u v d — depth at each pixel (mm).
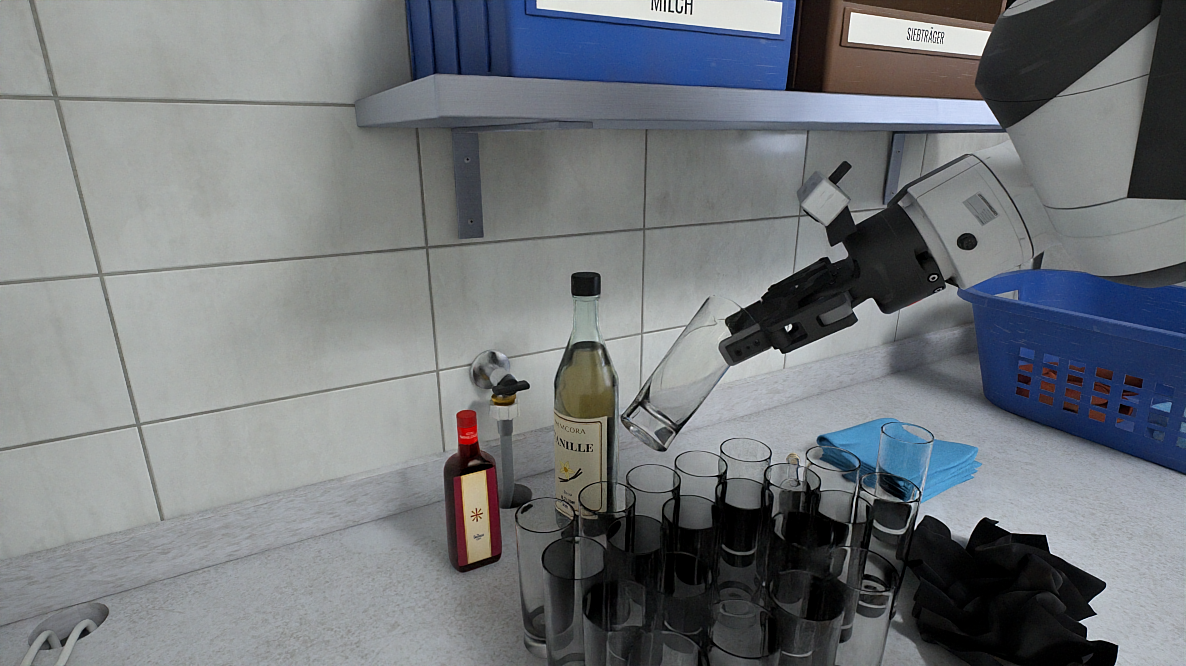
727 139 872
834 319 435
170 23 539
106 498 611
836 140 979
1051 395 950
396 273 693
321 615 591
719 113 486
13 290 535
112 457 604
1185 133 287
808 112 532
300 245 637
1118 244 330
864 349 1152
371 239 670
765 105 506
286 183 616
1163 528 719
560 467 685
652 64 465
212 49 558
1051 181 341
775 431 960
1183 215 307
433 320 730
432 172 683
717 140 864
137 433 610
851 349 1142
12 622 583
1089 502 770
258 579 640
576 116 427
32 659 536
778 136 917
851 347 1141
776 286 556
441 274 719
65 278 551
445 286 725
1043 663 523
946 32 613
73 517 602
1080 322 864
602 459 671
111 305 572
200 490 652
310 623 581
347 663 536
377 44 622
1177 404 812
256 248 618
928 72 620
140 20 529
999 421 992
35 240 533
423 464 750
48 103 514
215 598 613
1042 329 929
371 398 717
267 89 587
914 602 605
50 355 559
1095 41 290
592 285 631
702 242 899
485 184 716
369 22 614
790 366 1070
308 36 592
